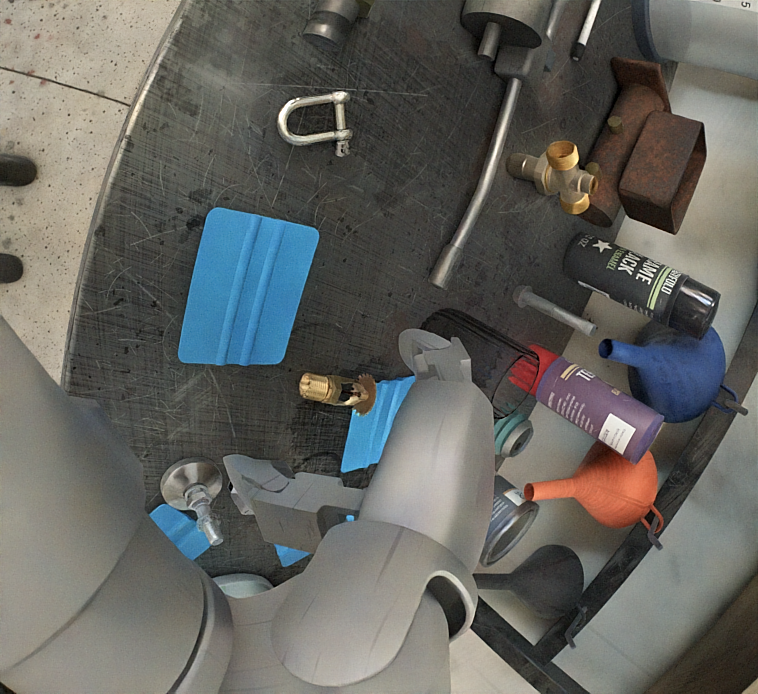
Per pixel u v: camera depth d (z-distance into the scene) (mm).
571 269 510
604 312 651
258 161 237
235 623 98
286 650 87
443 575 115
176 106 191
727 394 445
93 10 624
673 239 576
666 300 417
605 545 591
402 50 255
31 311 852
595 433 466
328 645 86
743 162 490
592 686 539
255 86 213
